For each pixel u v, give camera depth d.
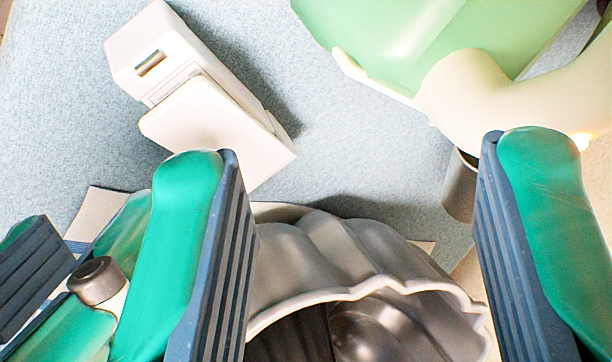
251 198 0.412
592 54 0.236
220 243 0.095
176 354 0.081
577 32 0.414
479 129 0.263
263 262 0.366
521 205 0.090
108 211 0.373
